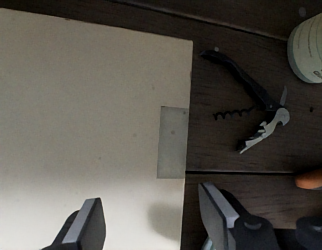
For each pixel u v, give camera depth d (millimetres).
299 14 266
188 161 227
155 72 151
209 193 100
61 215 136
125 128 146
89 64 140
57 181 135
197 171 244
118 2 211
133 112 148
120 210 146
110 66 143
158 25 217
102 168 143
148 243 151
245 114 245
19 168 130
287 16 261
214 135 235
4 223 128
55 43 134
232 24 241
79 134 139
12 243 129
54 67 134
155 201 152
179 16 229
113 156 144
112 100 144
